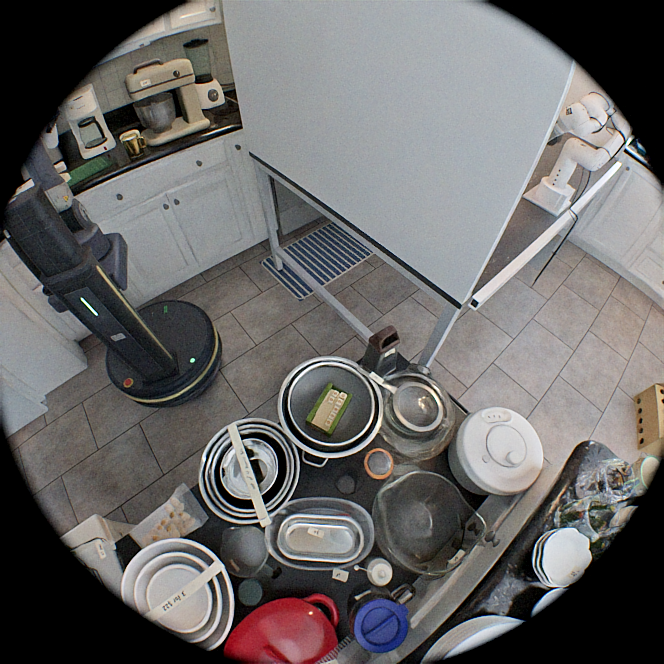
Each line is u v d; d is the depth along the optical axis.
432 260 0.922
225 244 2.047
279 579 0.716
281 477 0.832
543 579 0.449
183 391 1.467
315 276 2.146
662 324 1.952
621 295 2.106
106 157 1.383
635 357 1.790
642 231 1.871
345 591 0.703
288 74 0.948
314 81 0.880
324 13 0.700
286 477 0.780
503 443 0.752
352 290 2.083
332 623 0.589
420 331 1.895
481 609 0.455
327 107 0.905
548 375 1.723
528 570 0.488
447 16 0.501
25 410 1.415
